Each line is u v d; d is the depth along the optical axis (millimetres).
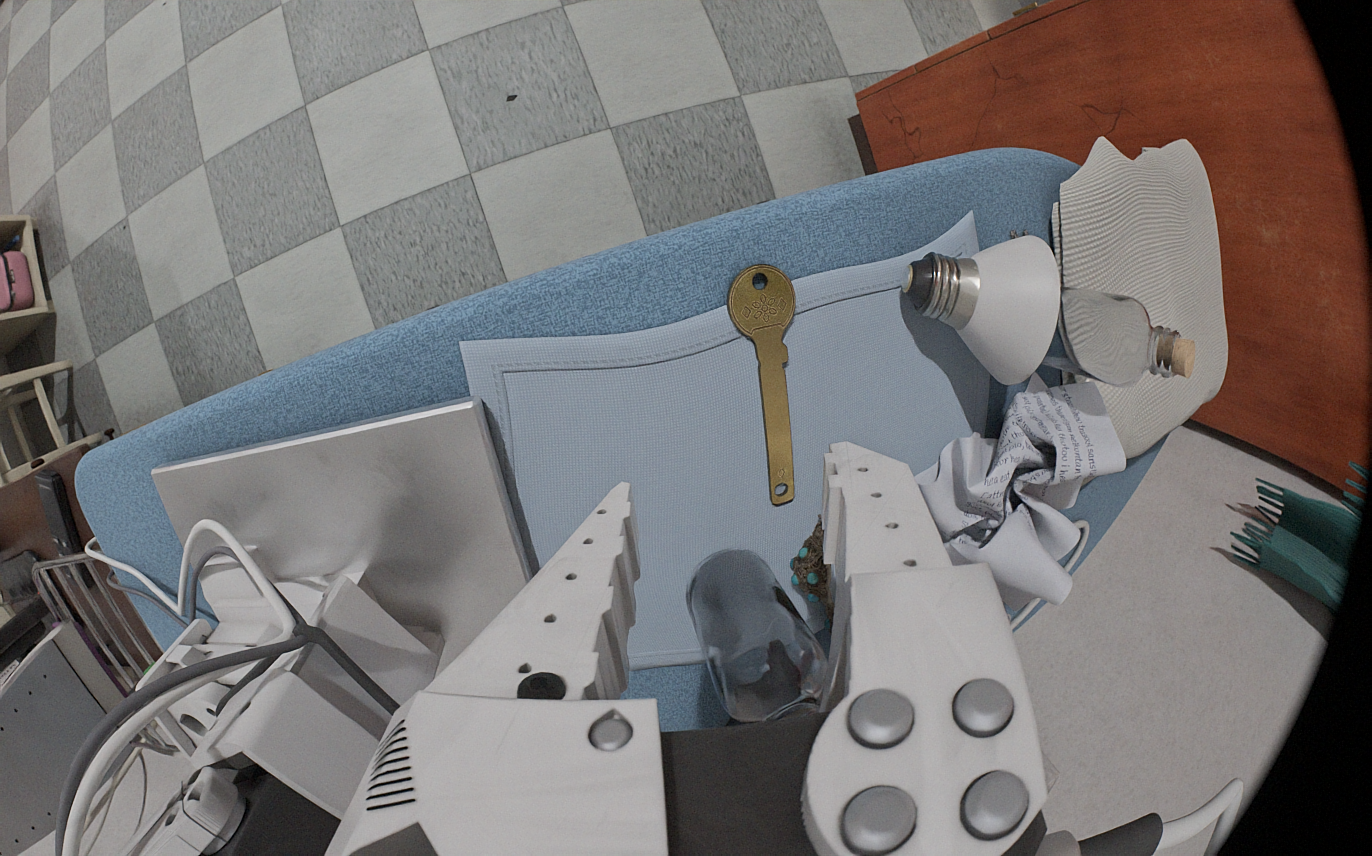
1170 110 191
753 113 941
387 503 183
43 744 150
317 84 937
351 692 117
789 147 953
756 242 176
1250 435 145
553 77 937
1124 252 156
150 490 201
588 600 69
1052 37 327
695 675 215
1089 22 254
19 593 448
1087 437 134
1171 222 146
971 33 858
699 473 192
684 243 177
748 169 966
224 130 954
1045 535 160
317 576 191
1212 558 135
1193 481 213
